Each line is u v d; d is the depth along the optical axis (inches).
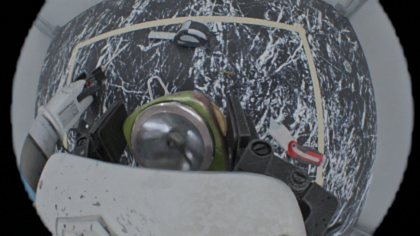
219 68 11.04
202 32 9.32
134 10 11.70
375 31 7.32
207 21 11.50
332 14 12.39
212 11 11.65
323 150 10.48
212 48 11.21
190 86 10.87
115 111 3.50
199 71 11.00
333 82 11.18
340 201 9.88
